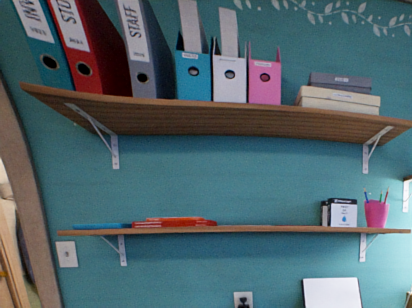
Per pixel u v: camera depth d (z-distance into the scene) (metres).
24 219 0.850
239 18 0.834
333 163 1.024
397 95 0.998
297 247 1.080
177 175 0.929
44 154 0.824
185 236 0.989
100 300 0.979
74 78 0.614
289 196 1.026
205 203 0.974
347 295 1.093
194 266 1.022
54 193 0.858
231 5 0.823
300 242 1.078
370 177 1.065
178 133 0.874
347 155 1.026
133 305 1.010
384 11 0.912
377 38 0.930
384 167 1.065
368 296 1.190
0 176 1.920
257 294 1.096
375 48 0.937
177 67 0.647
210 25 0.824
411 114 1.028
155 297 1.020
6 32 0.750
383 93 0.986
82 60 0.609
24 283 2.078
